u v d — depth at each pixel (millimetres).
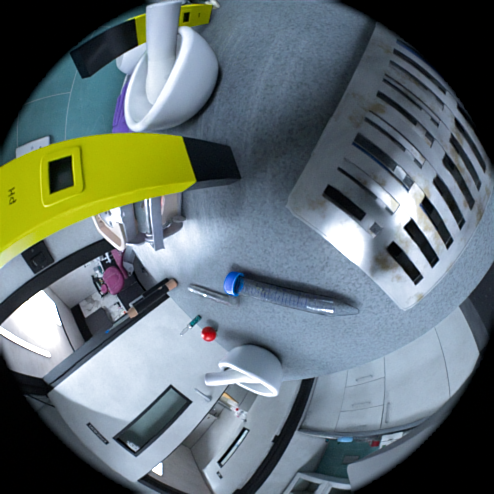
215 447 1362
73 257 257
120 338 717
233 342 226
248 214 116
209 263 166
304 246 103
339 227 57
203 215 141
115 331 751
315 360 146
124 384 521
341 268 93
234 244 136
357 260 57
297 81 53
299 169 83
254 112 78
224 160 90
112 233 112
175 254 200
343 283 96
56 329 1145
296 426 743
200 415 601
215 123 94
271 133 80
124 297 3440
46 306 934
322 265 101
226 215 127
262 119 78
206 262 169
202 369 864
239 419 2027
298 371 174
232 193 115
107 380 467
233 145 97
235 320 190
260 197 105
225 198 121
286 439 623
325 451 455
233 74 66
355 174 65
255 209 111
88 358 496
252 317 168
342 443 434
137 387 557
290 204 64
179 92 54
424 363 301
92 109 106
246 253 133
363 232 51
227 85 73
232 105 81
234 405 1887
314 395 1019
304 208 62
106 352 591
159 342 857
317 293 111
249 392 2117
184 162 63
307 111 62
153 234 107
